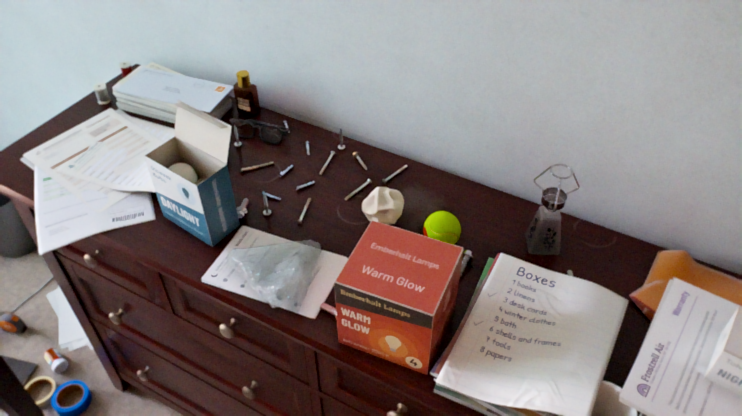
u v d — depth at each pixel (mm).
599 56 1013
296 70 1375
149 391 1791
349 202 1241
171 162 1173
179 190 1105
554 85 1085
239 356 1307
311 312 1050
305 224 1199
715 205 1073
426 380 960
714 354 759
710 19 898
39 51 1859
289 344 1154
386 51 1221
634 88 1017
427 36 1153
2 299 2183
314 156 1343
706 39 917
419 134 1311
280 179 1291
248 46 1404
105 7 1574
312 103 1414
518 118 1164
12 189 1274
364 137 1397
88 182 1282
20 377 1952
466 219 1206
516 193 1277
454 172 1327
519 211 1221
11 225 2213
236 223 1187
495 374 916
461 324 985
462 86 1182
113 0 1541
